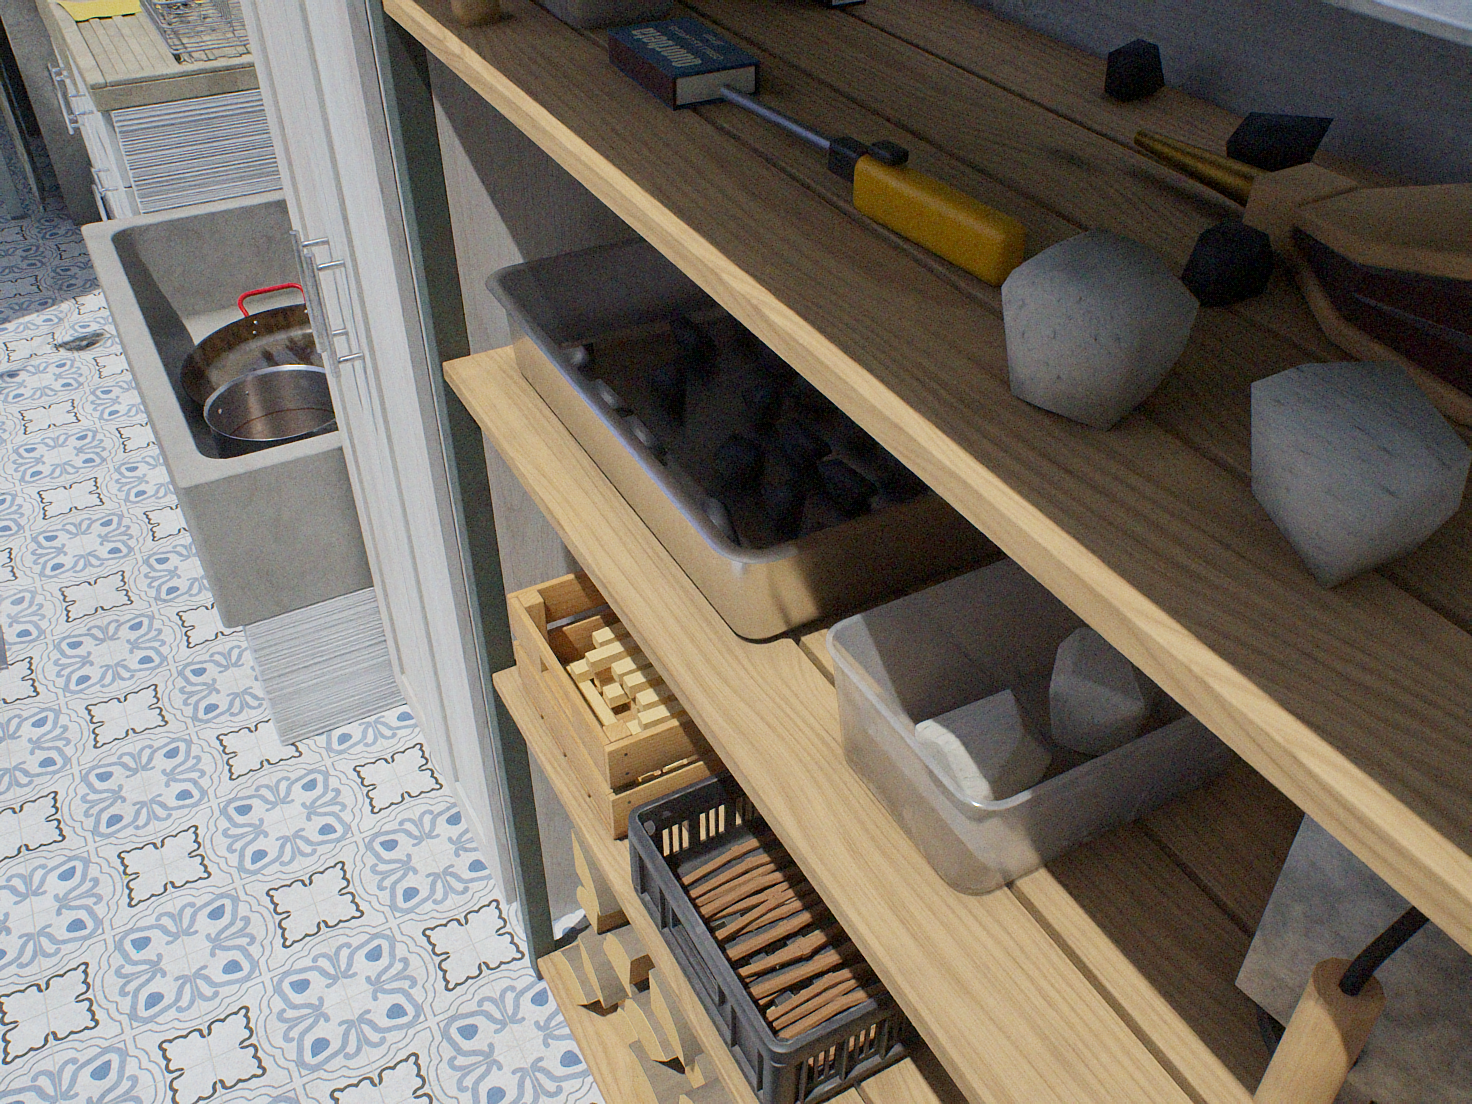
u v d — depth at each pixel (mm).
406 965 2026
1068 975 761
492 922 2088
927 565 1025
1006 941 779
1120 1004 748
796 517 1093
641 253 1318
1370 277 607
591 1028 1876
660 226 730
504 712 1643
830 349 617
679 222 730
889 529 972
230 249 2876
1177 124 853
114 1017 1956
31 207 4262
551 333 1313
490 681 1603
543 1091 1864
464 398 1279
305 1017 1956
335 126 1417
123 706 2469
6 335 3592
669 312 1370
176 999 1979
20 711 2457
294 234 1595
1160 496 524
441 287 1275
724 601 978
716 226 726
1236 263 642
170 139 2744
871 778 880
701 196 759
